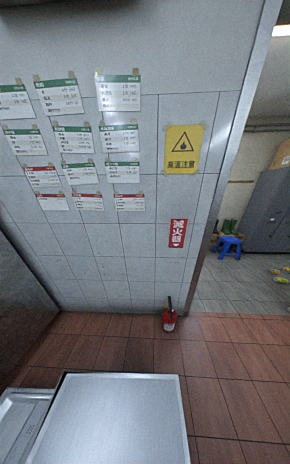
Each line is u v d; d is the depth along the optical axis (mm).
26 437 486
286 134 1632
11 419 537
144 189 547
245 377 733
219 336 944
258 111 1434
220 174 496
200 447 532
